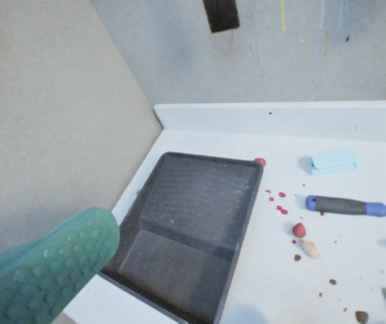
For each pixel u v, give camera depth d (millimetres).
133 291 414
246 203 468
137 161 733
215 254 459
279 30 416
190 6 446
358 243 392
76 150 547
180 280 457
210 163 555
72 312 499
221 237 454
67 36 496
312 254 391
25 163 457
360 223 410
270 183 523
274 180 524
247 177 496
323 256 399
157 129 800
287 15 392
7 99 418
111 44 594
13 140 434
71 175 544
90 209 84
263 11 402
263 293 396
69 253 69
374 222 403
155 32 525
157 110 727
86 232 75
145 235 552
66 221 75
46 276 61
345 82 442
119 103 641
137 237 555
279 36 424
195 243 481
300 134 567
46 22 457
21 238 468
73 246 70
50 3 459
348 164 466
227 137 665
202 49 511
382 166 458
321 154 486
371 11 343
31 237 484
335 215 433
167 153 618
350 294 355
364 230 401
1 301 50
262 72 496
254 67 494
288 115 535
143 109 727
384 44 369
